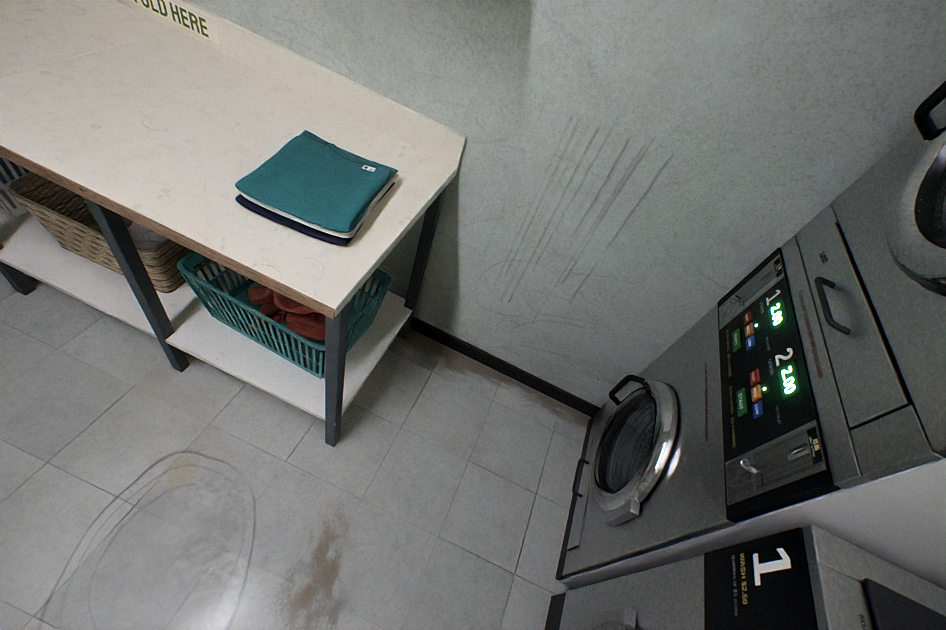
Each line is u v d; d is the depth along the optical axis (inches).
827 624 23.34
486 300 68.35
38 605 44.66
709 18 35.94
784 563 27.40
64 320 62.59
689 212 47.70
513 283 63.89
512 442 71.80
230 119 45.76
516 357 75.69
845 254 35.04
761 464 33.13
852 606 24.32
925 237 27.00
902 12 32.02
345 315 39.74
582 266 57.57
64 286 56.75
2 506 48.47
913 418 24.22
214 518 53.54
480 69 44.83
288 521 55.65
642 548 43.21
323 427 64.19
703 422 43.21
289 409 64.33
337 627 50.65
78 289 57.06
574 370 72.79
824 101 37.12
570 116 45.01
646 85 40.78
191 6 50.11
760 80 37.61
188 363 63.35
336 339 41.53
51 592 45.51
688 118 41.47
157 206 36.14
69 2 49.99
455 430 70.10
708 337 50.13
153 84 45.53
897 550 29.30
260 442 60.39
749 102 38.97
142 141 40.12
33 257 57.90
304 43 49.37
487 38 42.62
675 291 55.33
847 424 28.06
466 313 72.14
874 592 24.87
